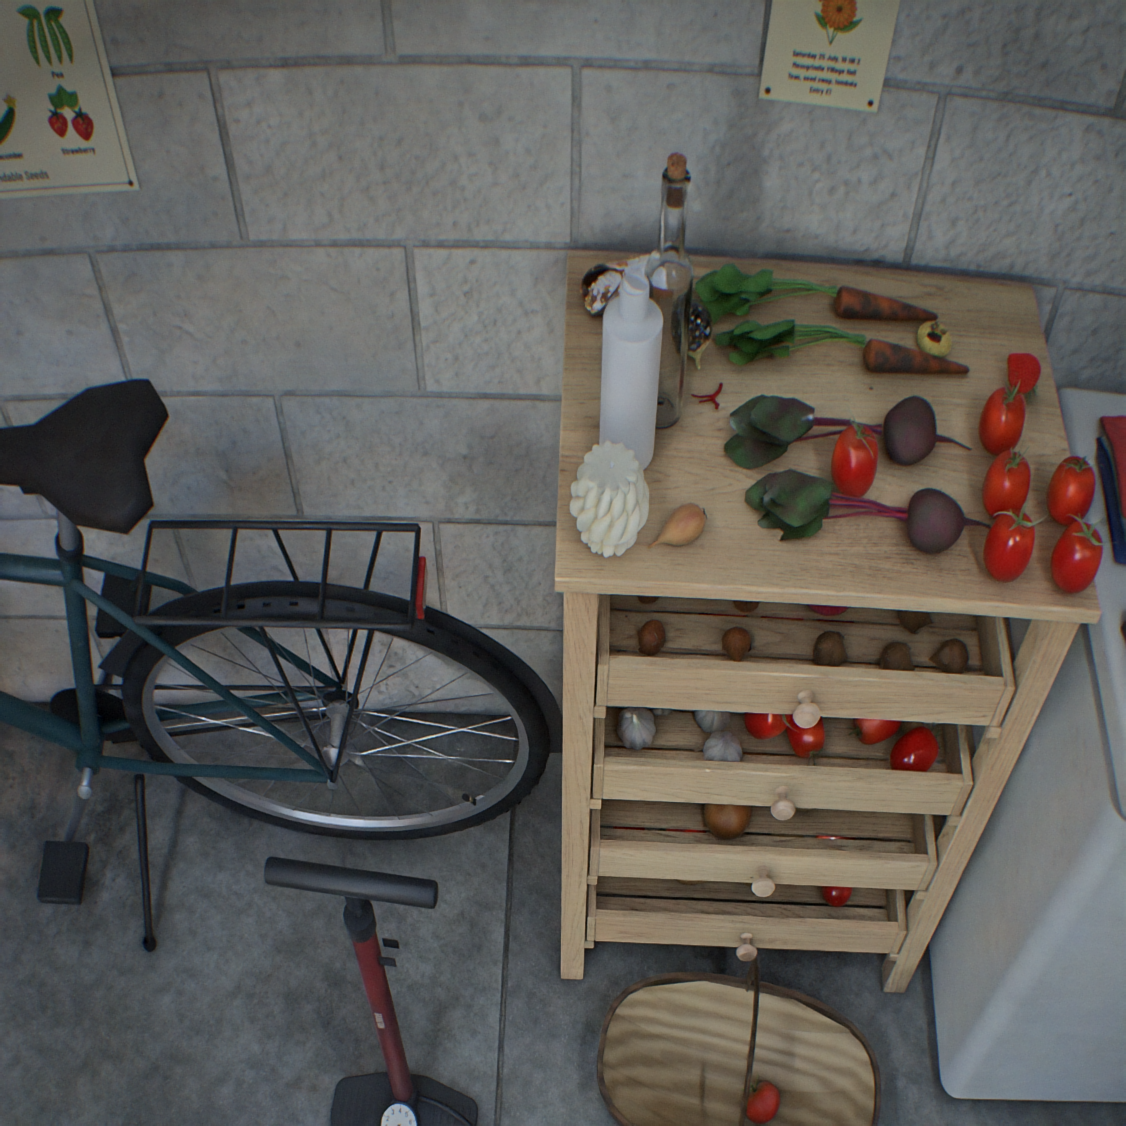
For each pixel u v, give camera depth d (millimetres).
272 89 1412
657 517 1394
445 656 1725
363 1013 2139
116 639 1905
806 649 1589
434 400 1786
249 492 1942
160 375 1760
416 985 2159
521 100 1417
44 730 1948
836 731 1761
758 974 1873
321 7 1331
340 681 1959
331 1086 2088
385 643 2221
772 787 1687
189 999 2150
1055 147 1405
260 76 1398
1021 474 1332
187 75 1396
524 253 1585
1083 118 1370
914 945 2009
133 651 1759
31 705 1937
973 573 1364
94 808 2301
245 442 1860
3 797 2313
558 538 1383
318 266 1611
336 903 2221
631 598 1621
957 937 1969
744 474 1420
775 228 1534
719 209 1518
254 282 1632
